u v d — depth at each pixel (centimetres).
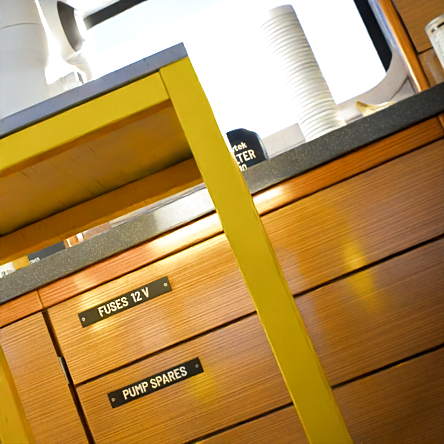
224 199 109.1
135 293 171.2
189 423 166.9
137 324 170.8
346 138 163.3
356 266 162.2
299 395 105.1
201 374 167.1
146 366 169.7
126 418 169.8
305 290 164.3
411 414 157.9
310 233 164.6
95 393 171.6
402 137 162.2
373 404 159.5
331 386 161.5
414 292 159.5
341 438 103.8
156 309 170.2
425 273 159.3
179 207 169.5
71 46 194.6
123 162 138.4
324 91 179.0
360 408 160.0
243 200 108.8
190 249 169.6
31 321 175.9
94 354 172.3
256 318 165.6
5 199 135.5
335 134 163.8
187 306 168.8
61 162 129.7
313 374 105.1
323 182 164.8
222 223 108.9
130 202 147.1
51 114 113.9
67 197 144.1
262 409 164.0
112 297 172.4
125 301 171.5
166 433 167.8
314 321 163.1
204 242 169.1
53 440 172.8
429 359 157.9
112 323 172.0
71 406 172.5
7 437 145.4
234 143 172.5
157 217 170.3
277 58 181.5
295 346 105.8
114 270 172.8
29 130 114.2
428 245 159.6
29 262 199.4
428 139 161.1
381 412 159.1
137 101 112.4
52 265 174.5
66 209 149.3
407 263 160.2
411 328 159.1
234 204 108.9
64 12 193.8
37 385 174.5
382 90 217.5
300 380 105.2
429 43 192.1
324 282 163.4
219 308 167.4
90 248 172.9
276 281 107.0
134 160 139.2
